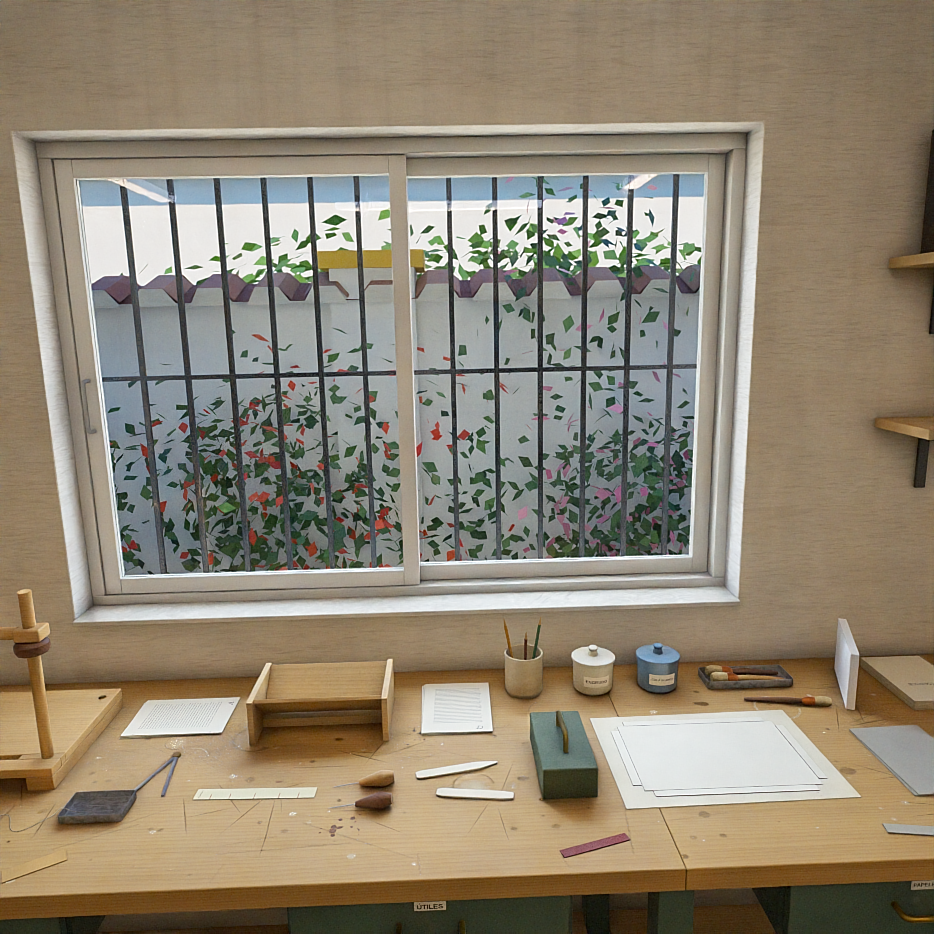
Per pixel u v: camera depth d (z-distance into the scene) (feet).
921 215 5.405
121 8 4.970
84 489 5.894
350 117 5.149
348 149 5.465
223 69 5.063
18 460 5.538
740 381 5.777
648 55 5.134
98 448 5.854
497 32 5.074
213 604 6.034
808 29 5.135
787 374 5.601
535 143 5.499
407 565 6.126
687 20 5.099
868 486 5.795
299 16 5.014
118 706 5.406
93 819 4.197
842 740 4.867
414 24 5.047
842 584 5.948
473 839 4.008
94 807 4.330
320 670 5.399
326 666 5.418
